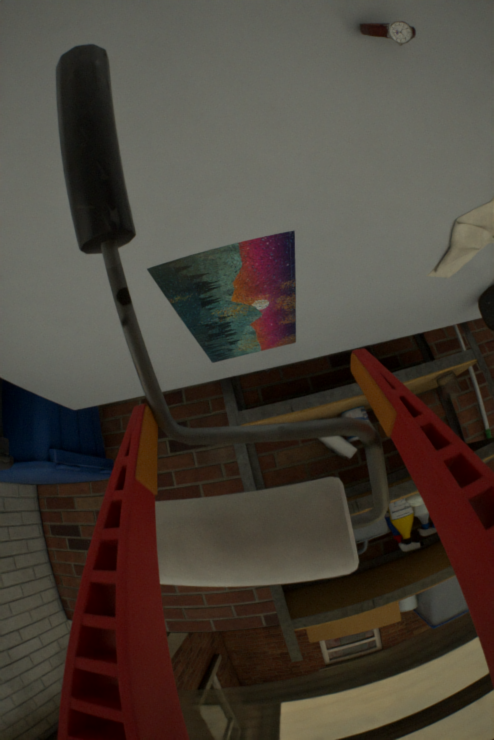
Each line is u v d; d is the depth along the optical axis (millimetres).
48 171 195
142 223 301
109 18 81
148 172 241
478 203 344
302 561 73
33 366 518
